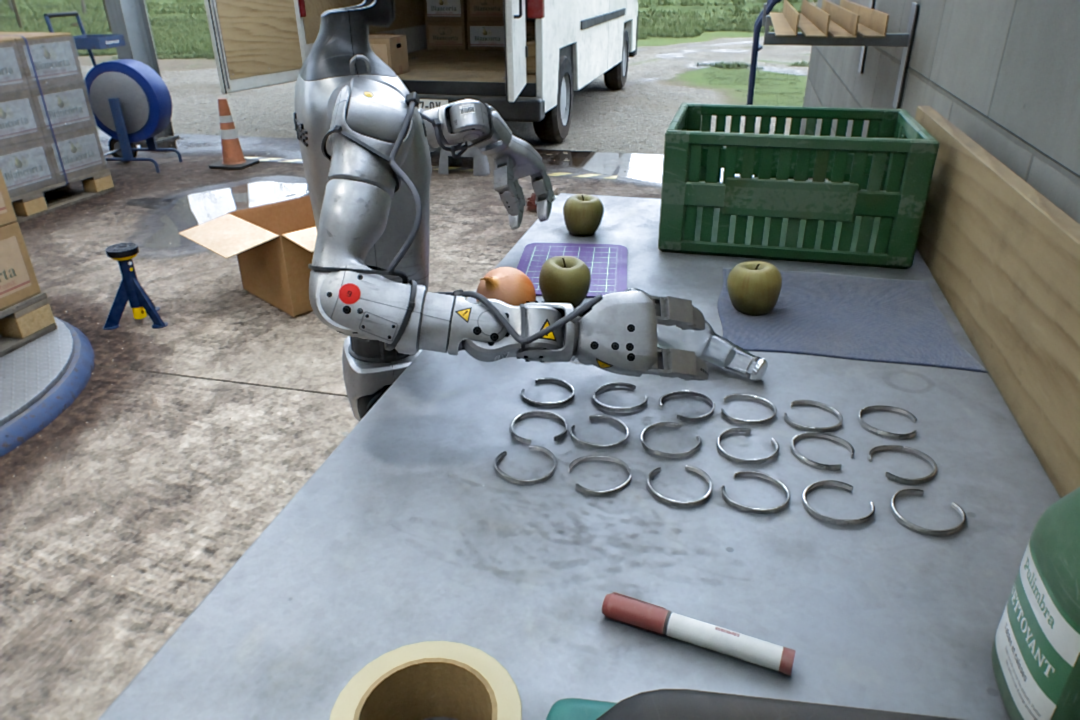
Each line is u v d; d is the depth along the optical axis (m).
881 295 1.119
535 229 1.421
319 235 0.756
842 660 0.530
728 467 0.737
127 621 1.631
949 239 1.120
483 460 0.751
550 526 0.661
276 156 5.767
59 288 3.370
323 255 0.751
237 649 0.543
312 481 0.722
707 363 0.932
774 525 0.659
